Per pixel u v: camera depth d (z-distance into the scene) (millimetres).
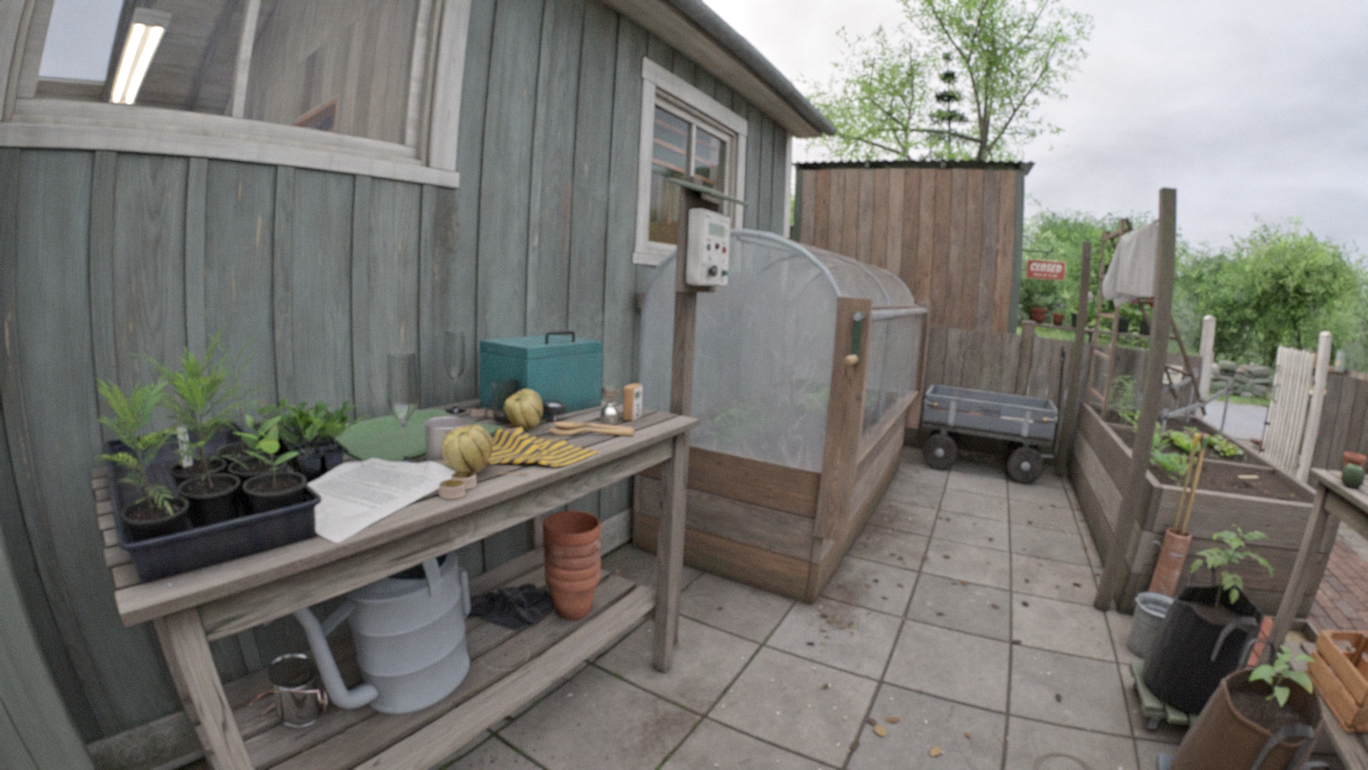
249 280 1017
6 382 584
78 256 695
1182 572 1537
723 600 1966
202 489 593
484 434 961
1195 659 987
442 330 1493
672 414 1531
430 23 1321
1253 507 1374
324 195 1141
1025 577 2048
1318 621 1245
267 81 2715
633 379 2310
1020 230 3621
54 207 638
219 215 937
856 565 2240
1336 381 2231
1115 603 1742
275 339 1080
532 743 1208
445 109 1380
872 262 4277
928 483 3269
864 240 4293
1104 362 3249
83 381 726
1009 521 2660
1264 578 1333
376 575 731
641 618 1829
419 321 1419
